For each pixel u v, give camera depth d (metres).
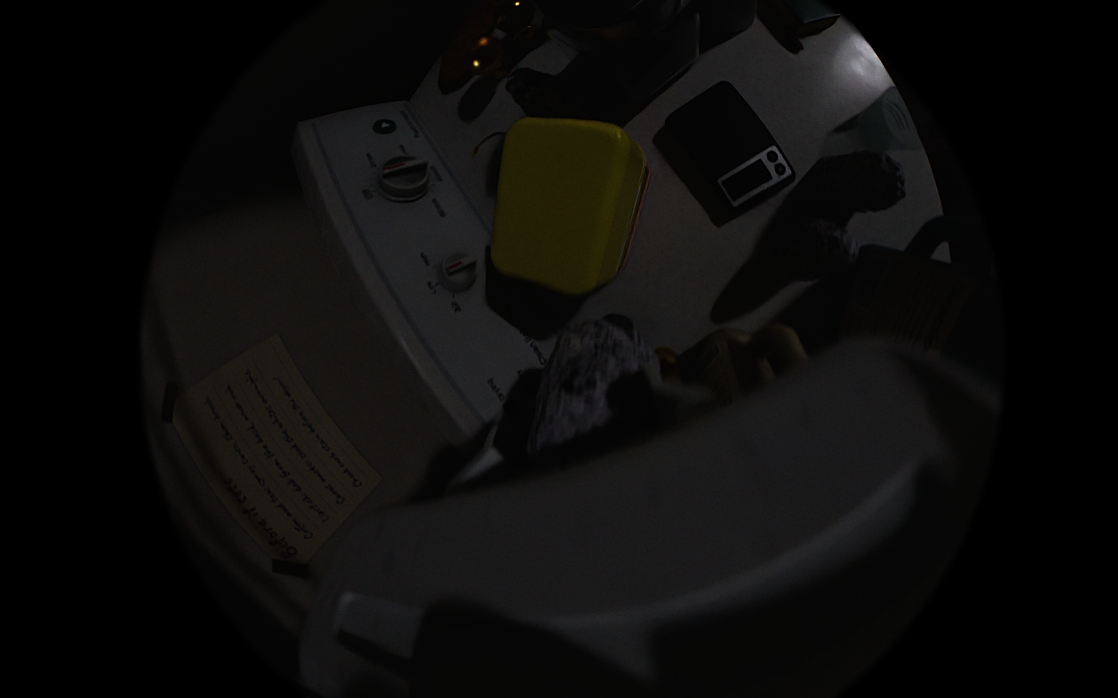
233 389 0.155
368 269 0.218
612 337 0.144
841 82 0.085
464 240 0.290
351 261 0.207
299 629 0.099
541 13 0.147
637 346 0.141
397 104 0.241
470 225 0.298
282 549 0.139
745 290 0.241
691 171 0.206
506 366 0.298
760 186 0.174
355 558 0.054
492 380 0.285
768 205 0.191
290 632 0.088
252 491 0.139
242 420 0.156
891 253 0.114
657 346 0.314
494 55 0.177
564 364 0.121
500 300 0.308
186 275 0.104
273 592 0.103
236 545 0.095
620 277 0.291
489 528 0.052
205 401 0.119
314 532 0.181
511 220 0.180
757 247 0.215
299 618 0.108
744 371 0.184
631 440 0.106
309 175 0.178
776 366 0.260
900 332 0.101
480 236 0.304
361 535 0.063
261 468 0.159
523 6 0.125
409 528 0.060
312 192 0.188
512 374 0.301
